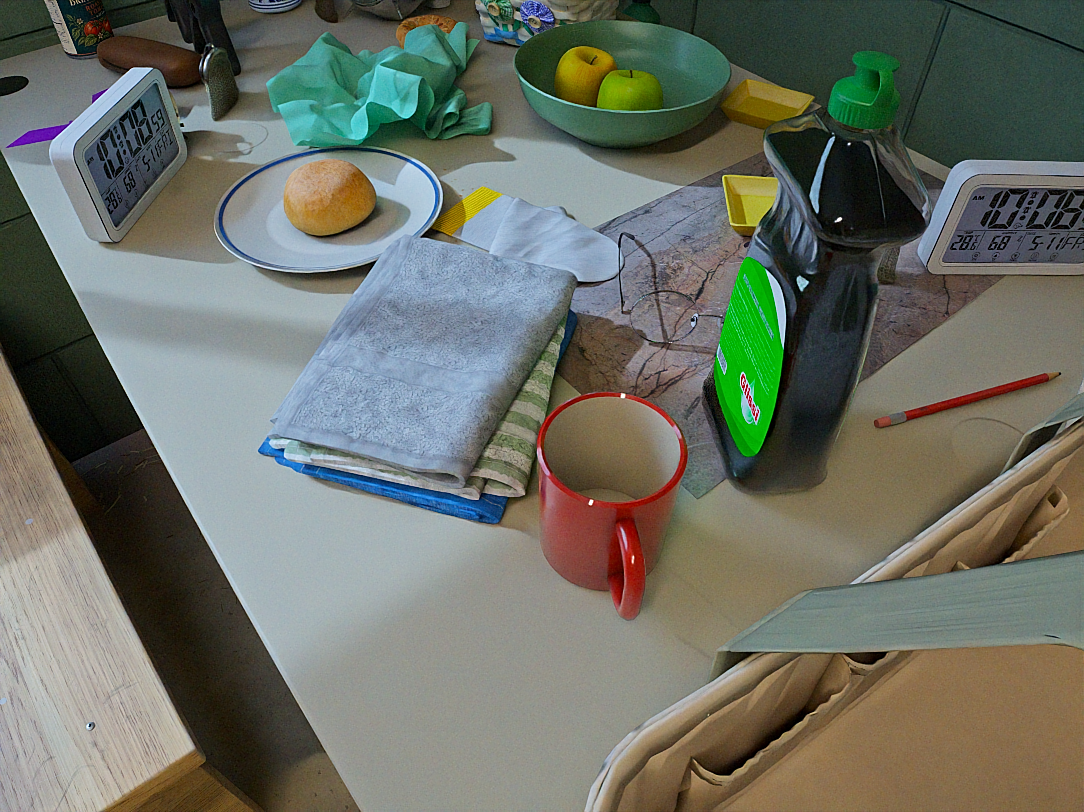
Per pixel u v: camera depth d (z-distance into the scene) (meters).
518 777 0.389
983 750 0.391
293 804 1.050
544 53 0.863
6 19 0.981
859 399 0.572
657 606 0.455
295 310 0.634
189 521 1.367
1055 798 0.374
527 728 0.406
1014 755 0.389
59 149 0.623
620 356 0.598
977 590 0.177
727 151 0.817
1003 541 0.386
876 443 0.543
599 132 0.755
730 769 0.332
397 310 0.565
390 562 0.474
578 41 0.882
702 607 0.455
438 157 0.801
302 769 1.083
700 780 0.286
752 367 0.462
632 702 0.416
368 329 0.551
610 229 0.714
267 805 1.048
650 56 0.889
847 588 0.238
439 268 0.596
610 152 0.812
